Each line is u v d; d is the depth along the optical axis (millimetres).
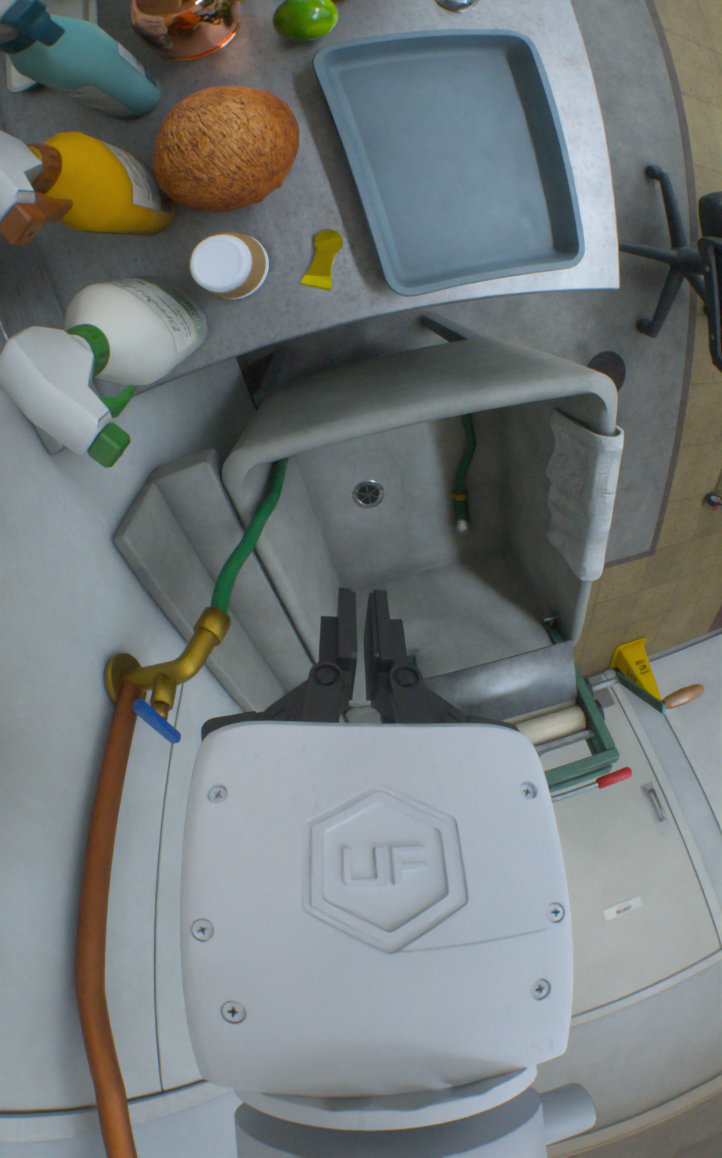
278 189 276
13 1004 102
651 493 1698
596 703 745
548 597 894
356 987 61
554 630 869
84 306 201
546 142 245
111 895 242
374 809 96
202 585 555
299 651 731
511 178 281
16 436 268
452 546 1047
